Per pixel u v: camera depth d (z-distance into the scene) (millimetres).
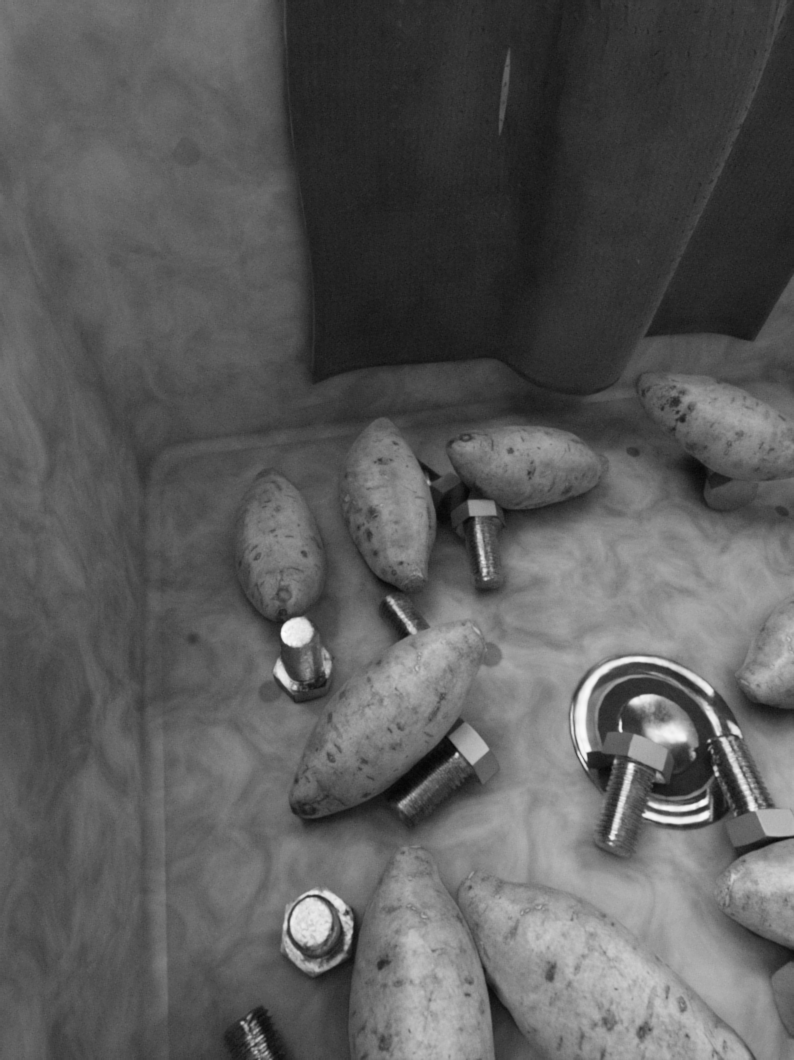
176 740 304
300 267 346
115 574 306
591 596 366
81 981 195
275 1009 242
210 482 406
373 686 266
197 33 258
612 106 290
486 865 277
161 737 305
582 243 331
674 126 299
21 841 177
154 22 252
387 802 291
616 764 289
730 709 325
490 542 362
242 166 301
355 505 354
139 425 388
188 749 302
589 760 306
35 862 182
